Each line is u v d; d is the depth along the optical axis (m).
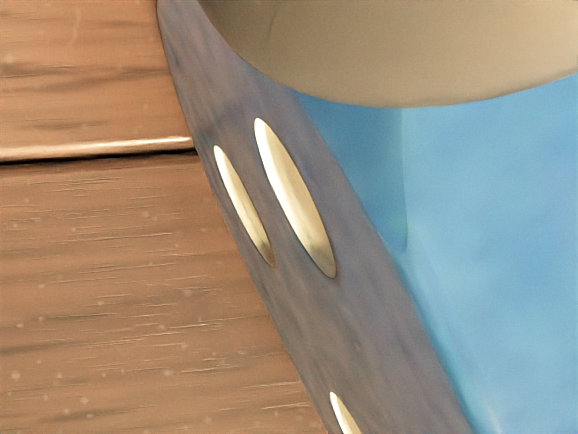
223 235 0.165
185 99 0.144
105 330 0.160
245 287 0.165
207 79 0.120
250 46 0.063
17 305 0.157
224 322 0.164
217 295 0.164
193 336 0.162
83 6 0.162
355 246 0.089
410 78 0.057
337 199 0.088
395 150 0.079
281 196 0.113
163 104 0.164
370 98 0.060
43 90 0.160
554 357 0.080
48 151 0.160
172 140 0.164
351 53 0.058
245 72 0.099
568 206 0.081
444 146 0.080
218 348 0.163
